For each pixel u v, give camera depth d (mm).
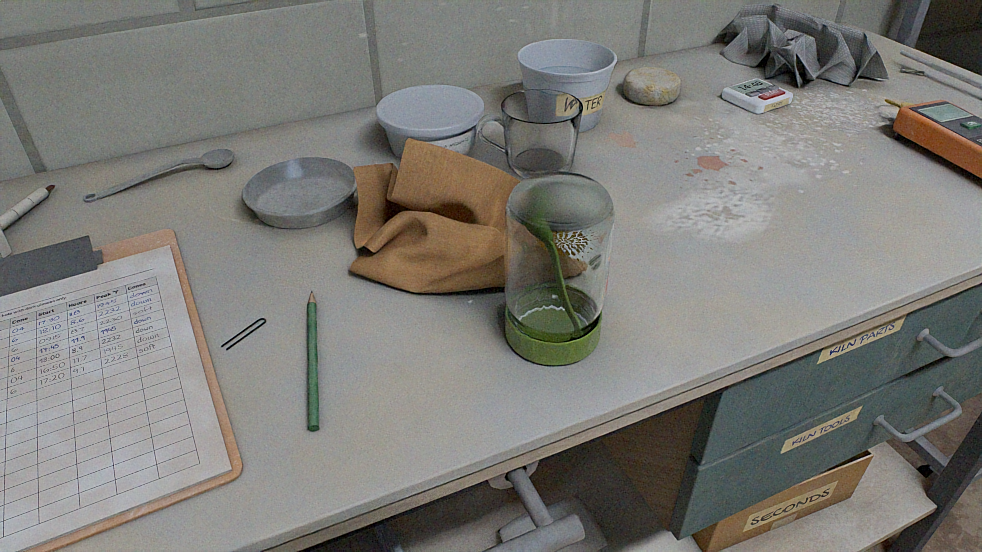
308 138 798
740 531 1070
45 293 568
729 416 597
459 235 585
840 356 623
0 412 464
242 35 760
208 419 460
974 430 1041
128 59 724
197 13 729
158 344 518
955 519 1340
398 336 531
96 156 766
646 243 625
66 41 690
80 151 756
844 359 630
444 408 473
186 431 452
